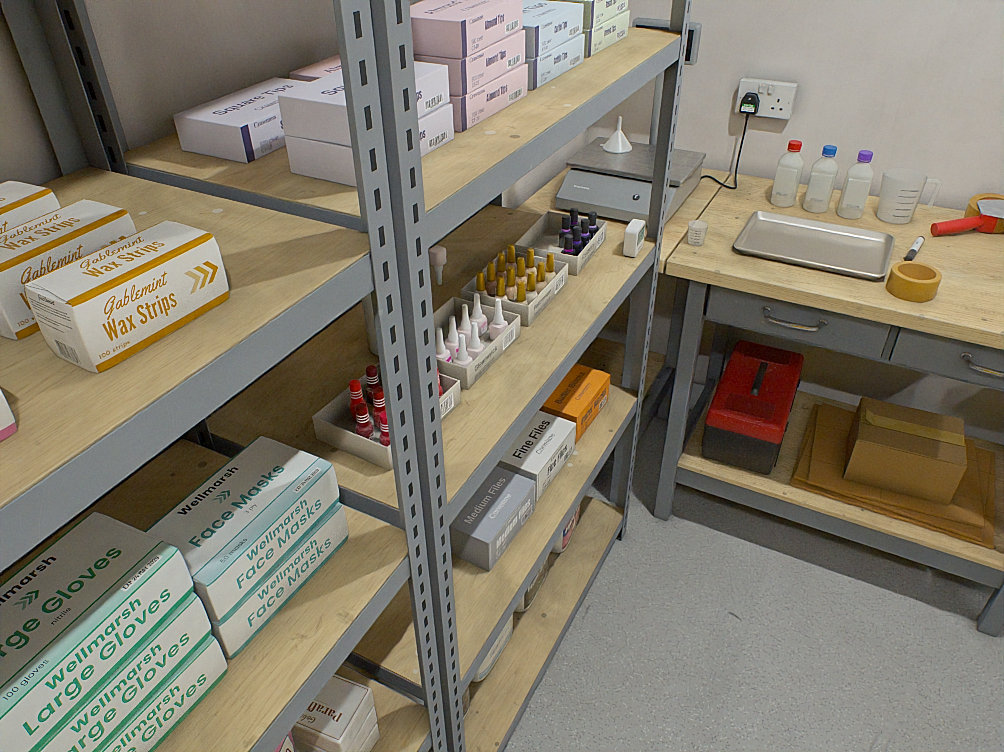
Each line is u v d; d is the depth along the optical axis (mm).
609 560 2210
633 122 2312
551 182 2187
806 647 1970
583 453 1788
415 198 770
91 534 759
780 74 2049
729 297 1827
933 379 2296
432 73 911
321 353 1365
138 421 536
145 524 1035
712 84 2145
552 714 1831
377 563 976
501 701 1753
